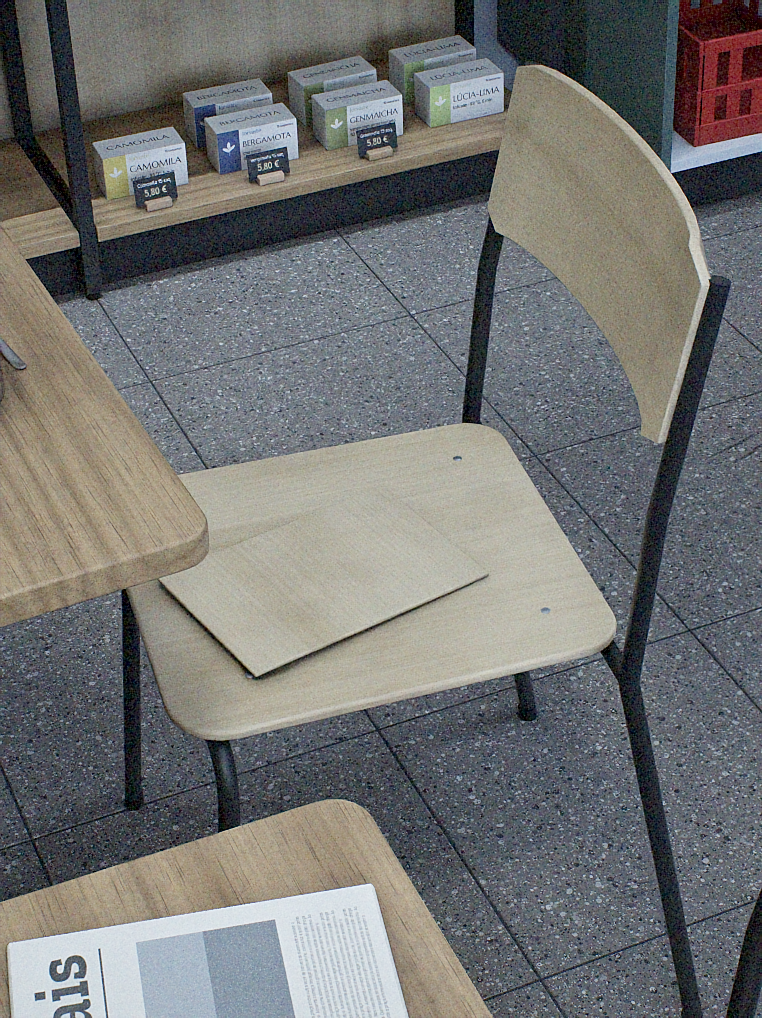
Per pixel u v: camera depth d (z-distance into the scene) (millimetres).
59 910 1147
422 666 1744
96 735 2359
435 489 1945
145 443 1509
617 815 2230
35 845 2224
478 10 3554
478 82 3282
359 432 2829
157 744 2344
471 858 2187
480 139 3255
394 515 1905
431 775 2289
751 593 2524
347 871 1163
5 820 2254
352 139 3246
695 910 2118
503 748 2320
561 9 3188
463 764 2301
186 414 2878
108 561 1398
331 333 3036
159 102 3390
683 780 2269
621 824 2219
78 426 1529
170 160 3136
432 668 1741
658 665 2423
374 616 1785
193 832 2231
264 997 1083
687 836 2202
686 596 2523
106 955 1110
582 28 3290
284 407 2884
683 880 2151
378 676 1735
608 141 1746
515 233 1900
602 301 1768
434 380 2926
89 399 1558
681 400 1595
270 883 1158
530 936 2097
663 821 1836
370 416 2859
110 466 1487
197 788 2285
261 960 1104
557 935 2097
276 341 3023
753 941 1294
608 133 1745
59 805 2270
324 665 1749
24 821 2254
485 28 3579
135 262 3173
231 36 3379
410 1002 1087
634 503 2678
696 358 1575
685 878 2154
